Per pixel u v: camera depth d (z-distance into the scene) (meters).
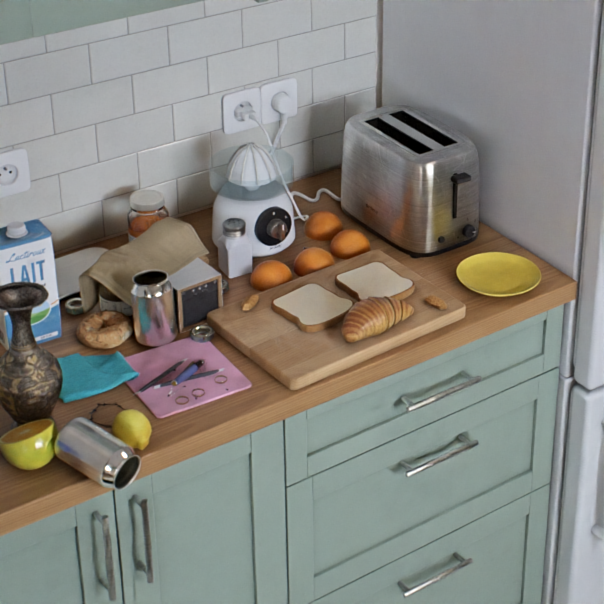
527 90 2.708
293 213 2.908
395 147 2.745
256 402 2.371
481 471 2.840
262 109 2.899
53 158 2.657
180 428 2.303
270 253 2.747
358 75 3.031
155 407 2.339
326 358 2.447
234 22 2.790
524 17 2.658
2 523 2.120
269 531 2.520
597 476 2.937
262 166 2.709
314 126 3.009
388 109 2.886
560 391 2.882
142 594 2.389
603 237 2.664
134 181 2.785
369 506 2.672
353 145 2.815
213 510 2.429
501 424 2.824
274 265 2.666
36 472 2.195
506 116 2.775
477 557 2.939
